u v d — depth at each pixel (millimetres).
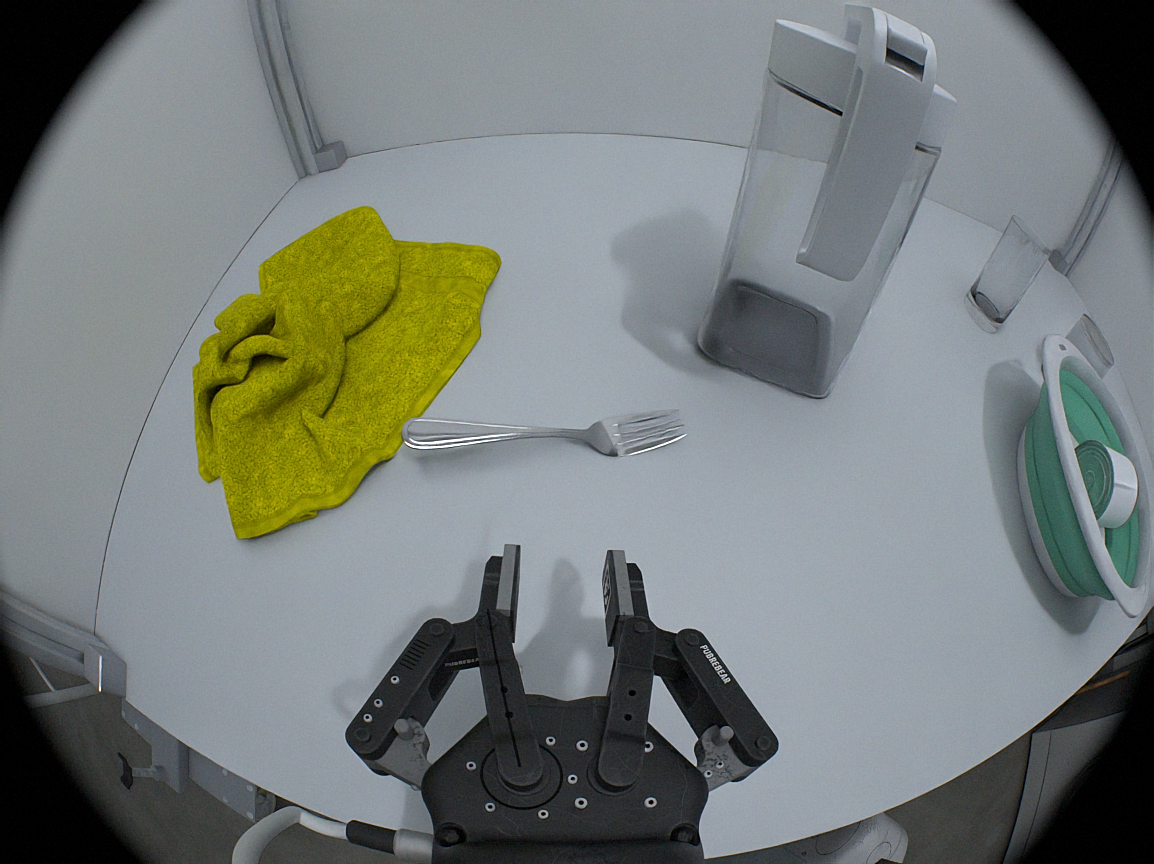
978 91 318
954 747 178
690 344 349
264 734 198
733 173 501
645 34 411
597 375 334
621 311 367
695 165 507
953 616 231
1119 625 170
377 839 78
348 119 504
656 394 326
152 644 214
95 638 196
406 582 259
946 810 577
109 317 249
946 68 316
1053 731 497
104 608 218
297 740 200
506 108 520
